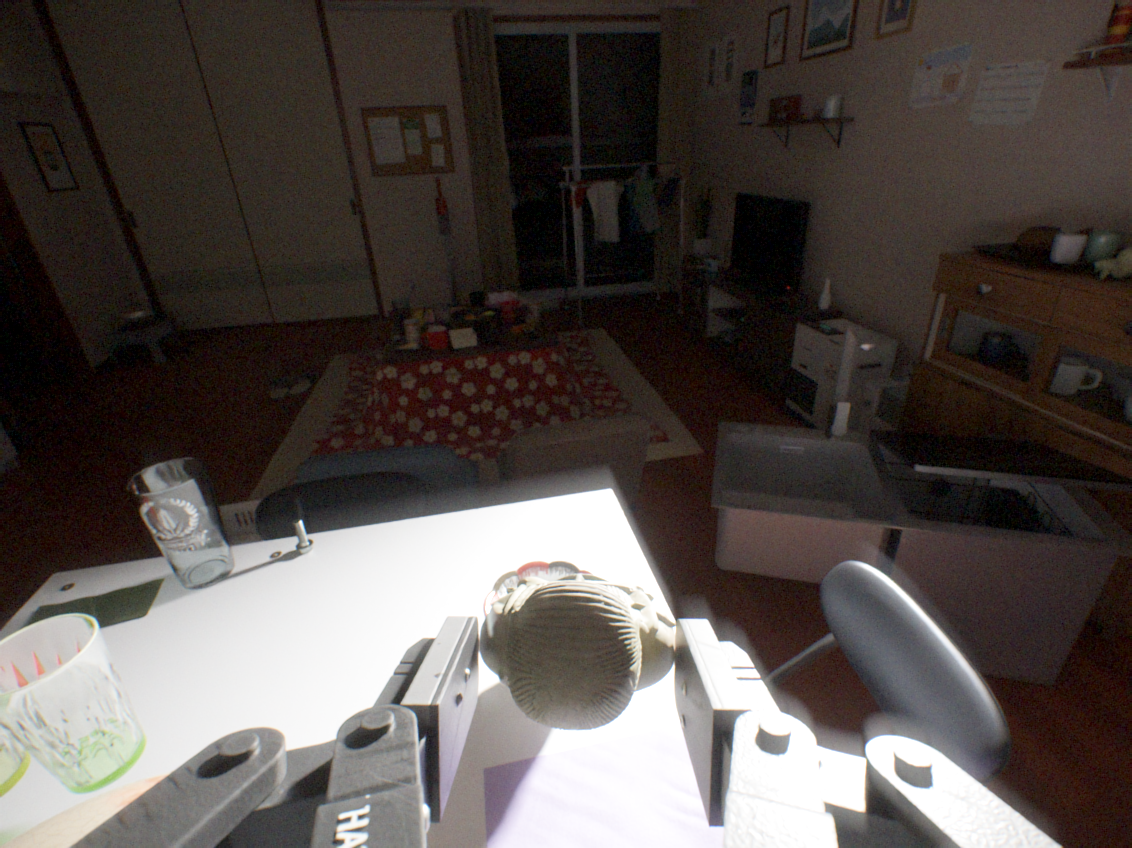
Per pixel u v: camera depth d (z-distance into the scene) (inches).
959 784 3.03
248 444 102.33
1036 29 69.16
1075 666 53.66
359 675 23.34
